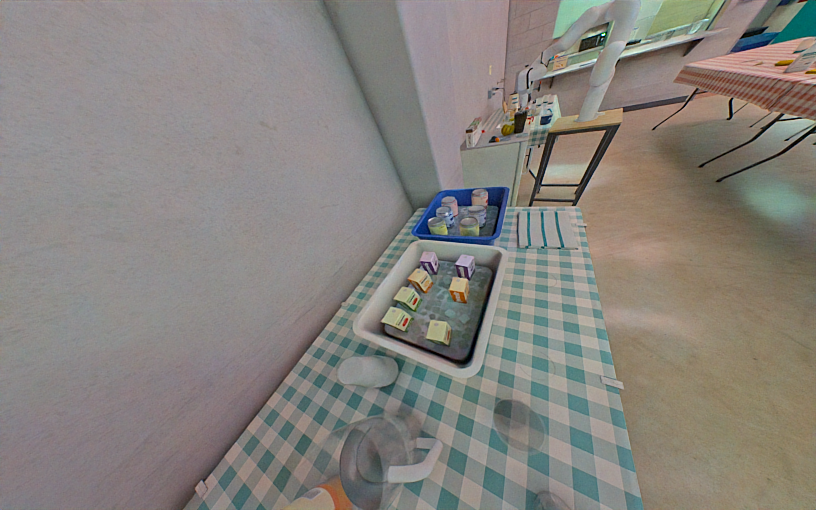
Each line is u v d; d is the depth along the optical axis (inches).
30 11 9.15
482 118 96.20
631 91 120.49
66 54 9.99
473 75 71.44
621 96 123.65
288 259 22.03
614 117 47.56
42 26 9.41
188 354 15.99
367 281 30.05
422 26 23.21
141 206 12.77
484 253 22.79
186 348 15.82
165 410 15.35
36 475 11.17
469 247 22.88
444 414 15.94
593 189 74.84
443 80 30.79
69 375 11.54
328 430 17.03
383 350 21.22
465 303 20.84
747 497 23.09
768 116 83.30
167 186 13.58
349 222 29.32
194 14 13.36
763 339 32.76
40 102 9.65
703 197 58.77
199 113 14.31
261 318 20.53
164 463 15.82
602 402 14.27
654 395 31.01
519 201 80.93
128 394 13.60
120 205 12.08
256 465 16.43
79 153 10.71
